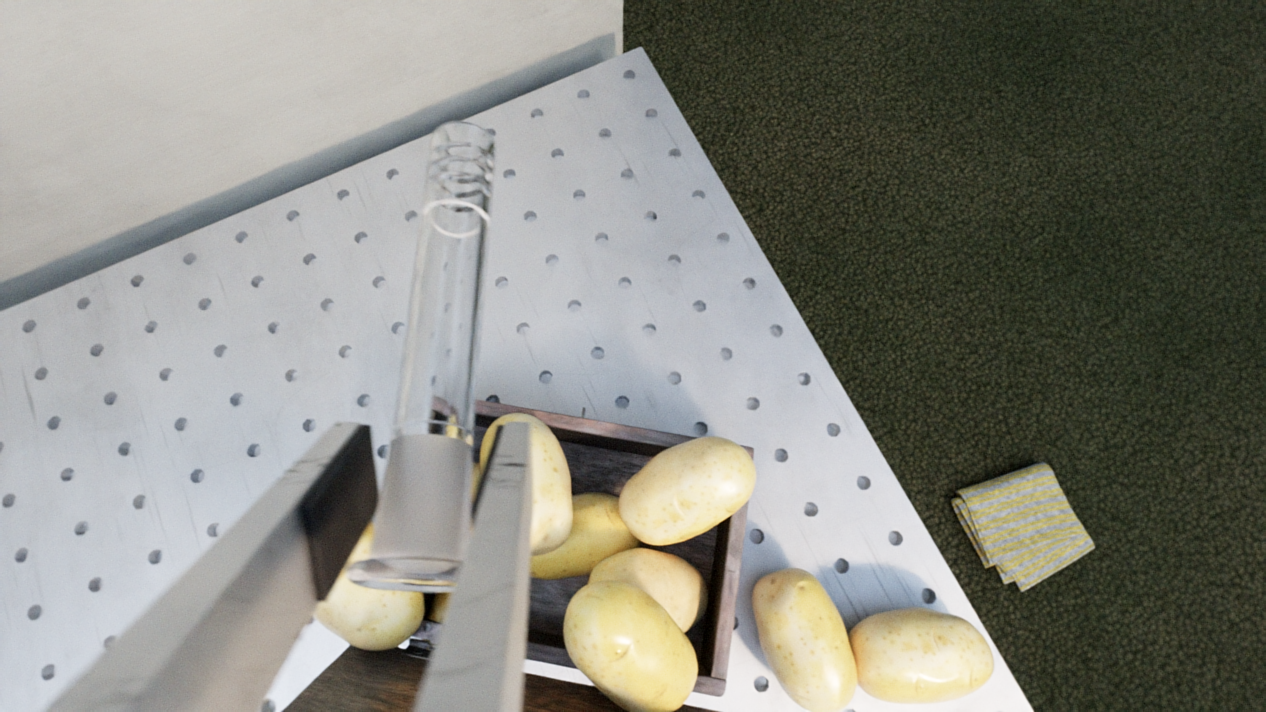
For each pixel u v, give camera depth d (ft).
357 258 2.086
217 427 1.953
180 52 1.782
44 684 1.778
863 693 1.736
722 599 1.576
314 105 2.136
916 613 1.654
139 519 1.887
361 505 0.450
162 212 2.257
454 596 0.295
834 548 1.832
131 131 1.929
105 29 1.645
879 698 1.617
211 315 2.045
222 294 2.062
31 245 2.138
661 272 2.055
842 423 1.922
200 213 2.338
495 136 2.191
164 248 2.107
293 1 1.794
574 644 1.330
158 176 2.115
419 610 1.475
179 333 2.031
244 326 2.034
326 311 2.041
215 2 1.704
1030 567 4.645
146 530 1.879
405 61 2.139
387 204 2.133
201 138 2.058
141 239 2.325
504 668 0.256
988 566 4.660
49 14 1.560
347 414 1.956
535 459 1.517
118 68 1.747
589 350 1.993
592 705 1.443
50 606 1.830
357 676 1.405
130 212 2.196
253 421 1.956
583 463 1.880
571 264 2.067
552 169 2.155
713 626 1.611
